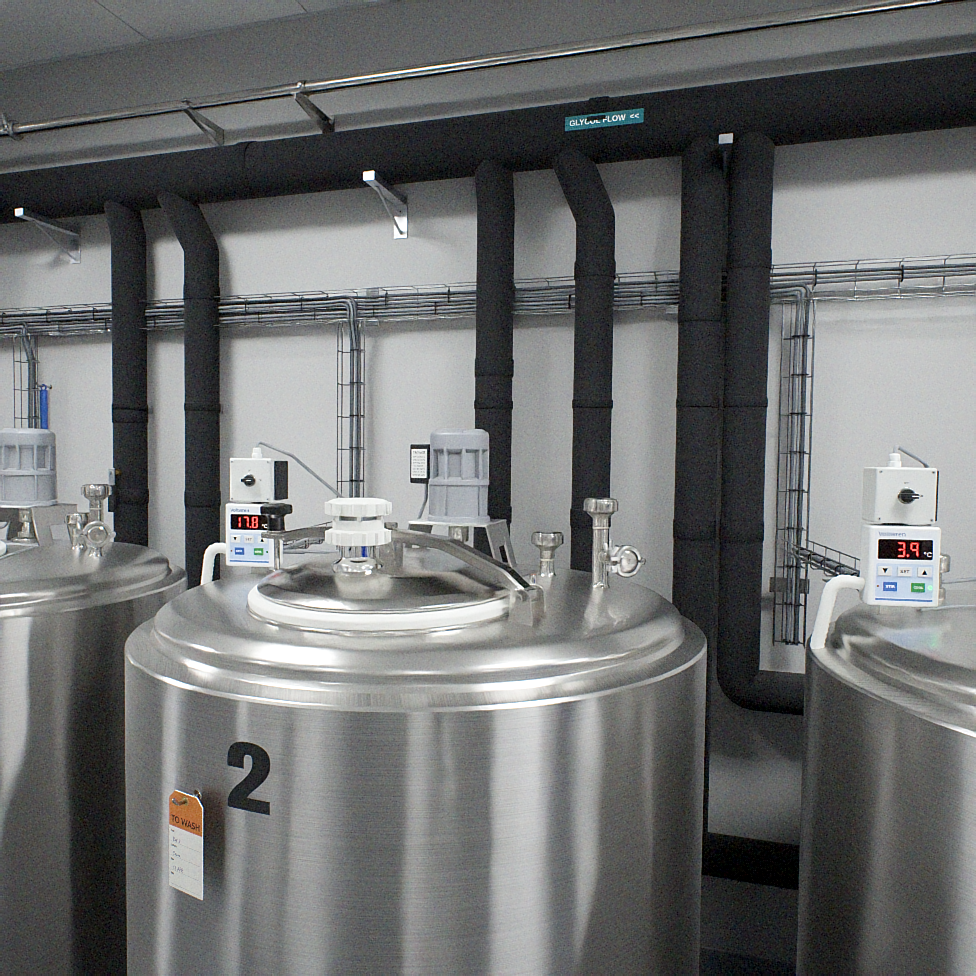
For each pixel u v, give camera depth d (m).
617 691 1.098
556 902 1.059
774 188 2.041
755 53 2.042
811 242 2.019
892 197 1.960
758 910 2.122
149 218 2.618
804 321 2.031
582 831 1.074
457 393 2.320
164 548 2.651
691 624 1.523
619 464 2.187
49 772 1.592
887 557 1.287
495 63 2.081
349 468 2.378
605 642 1.169
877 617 1.316
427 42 2.306
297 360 2.474
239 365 2.537
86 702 1.653
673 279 2.064
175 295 2.599
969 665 1.027
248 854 1.045
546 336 2.234
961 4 1.900
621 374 2.176
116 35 2.539
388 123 2.352
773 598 2.080
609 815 1.099
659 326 2.140
